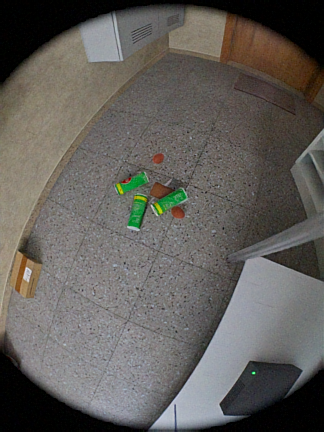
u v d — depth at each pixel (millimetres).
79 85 887
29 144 774
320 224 287
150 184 1110
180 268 979
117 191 1037
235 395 506
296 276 733
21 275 862
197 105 1303
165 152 1172
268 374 500
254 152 1180
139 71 1379
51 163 1020
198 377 612
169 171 1133
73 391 717
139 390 760
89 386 747
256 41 1157
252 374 529
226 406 485
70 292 934
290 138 1235
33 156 844
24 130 692
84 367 794
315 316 665
